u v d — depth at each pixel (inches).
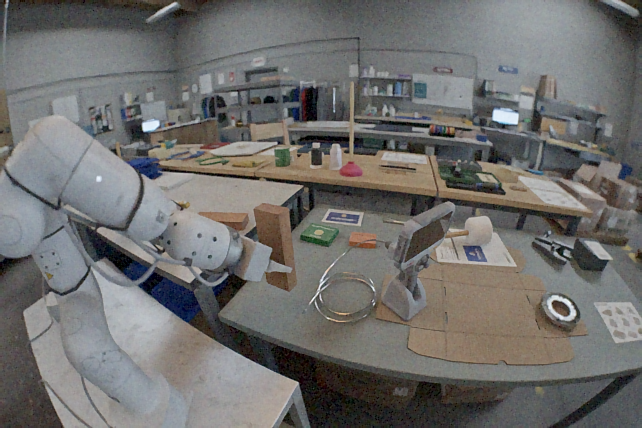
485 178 39.55
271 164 50.15
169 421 10.06
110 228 8.01
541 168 132.90
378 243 31.19
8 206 4.08
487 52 137.90
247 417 12.92
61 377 10.69
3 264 51.39
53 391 8.91
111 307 20.60
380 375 30.40
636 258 52.23
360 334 18.53
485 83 141.45
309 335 18.55
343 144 112.61
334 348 17.32
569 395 24.23
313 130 110.54
